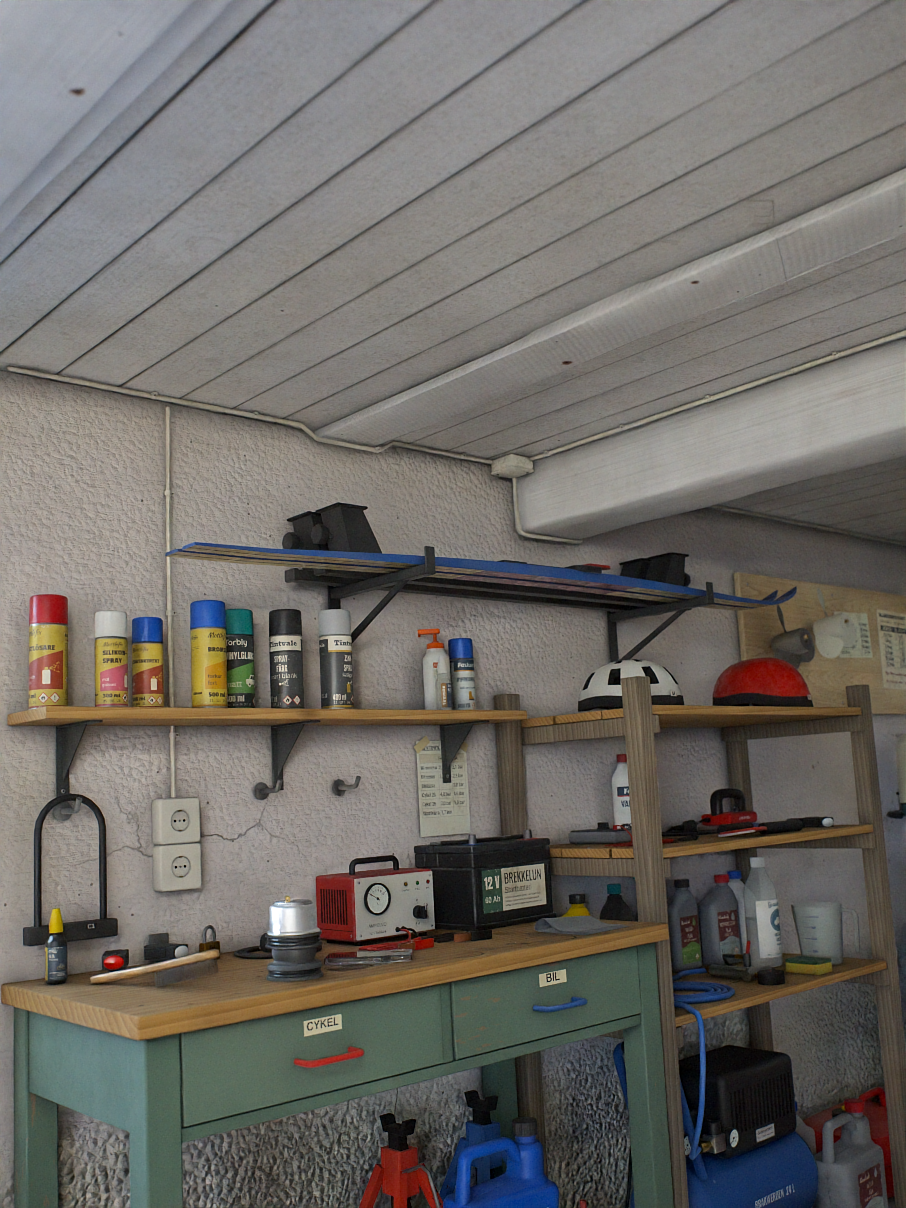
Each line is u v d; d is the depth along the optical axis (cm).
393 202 160.3
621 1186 285.1
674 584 304.7
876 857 301.7
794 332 215.2
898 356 220.3
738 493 264.3
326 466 259.4
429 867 249.0
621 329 203.3
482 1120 240.2
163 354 210.1
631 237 174.1
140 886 215.8
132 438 228.5
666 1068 236.6
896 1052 294.0
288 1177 226.6
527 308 198.2
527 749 286.7
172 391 229.1
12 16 107.5
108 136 140.6
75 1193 199.6
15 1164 192.1
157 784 221.3
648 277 188.3
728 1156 255.5
